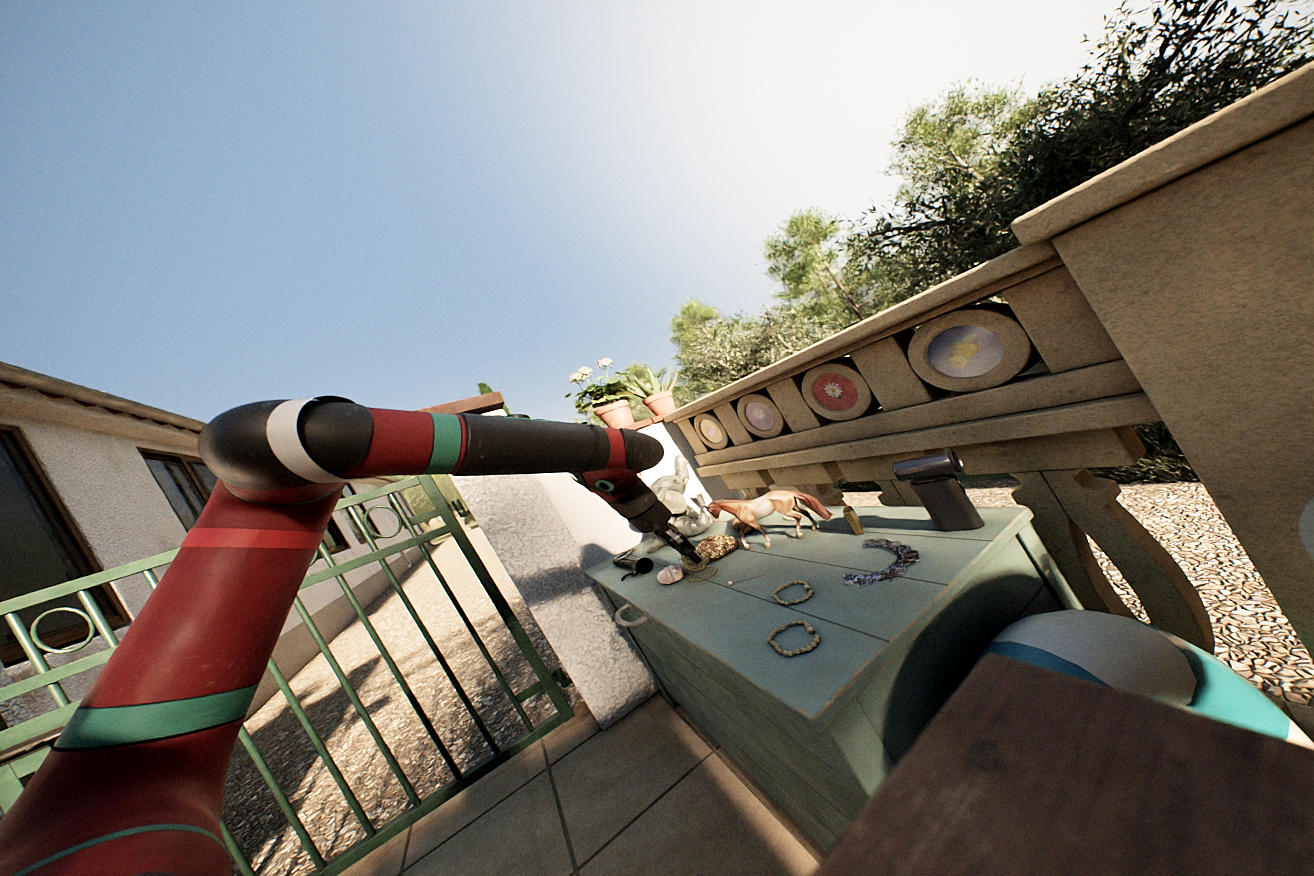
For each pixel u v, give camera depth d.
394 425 0.388
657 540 1.074
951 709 0.131
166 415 2.736
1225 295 0.371
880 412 0.797
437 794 0.964
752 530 0.958
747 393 1.050
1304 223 0.326
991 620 0.517
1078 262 0.435
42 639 1.600
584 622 1.159
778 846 0.669
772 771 0.622
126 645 0.341
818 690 0.386
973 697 0.132
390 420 0.389
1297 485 0.390
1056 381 0.539
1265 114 0.308
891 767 0.389
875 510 0.803
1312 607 0.420
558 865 0.772
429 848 0.920
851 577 0.571
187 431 3.068
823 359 0.813
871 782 0.375
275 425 0.329
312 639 3.298
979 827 0.098
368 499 1.058
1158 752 0.100
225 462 0.324
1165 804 0.090
